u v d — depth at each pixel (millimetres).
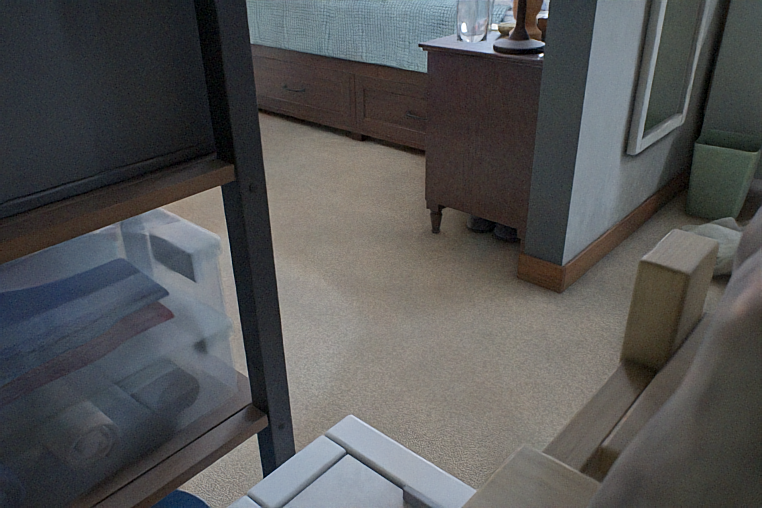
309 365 1568
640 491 92
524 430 1361
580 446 204
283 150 2975
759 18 2107
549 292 1843
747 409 87
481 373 1529
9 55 430
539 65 1679
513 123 1807
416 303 1805
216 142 561
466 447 1321
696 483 87
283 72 3230
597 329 1678
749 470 84
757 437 85
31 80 445
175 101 533
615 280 1894
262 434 715
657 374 219
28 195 469
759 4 2093
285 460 732
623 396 225
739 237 1955
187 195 527
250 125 551
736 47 2181
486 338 1652
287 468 646
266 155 2919
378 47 2728
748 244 125
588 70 1551
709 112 2312
